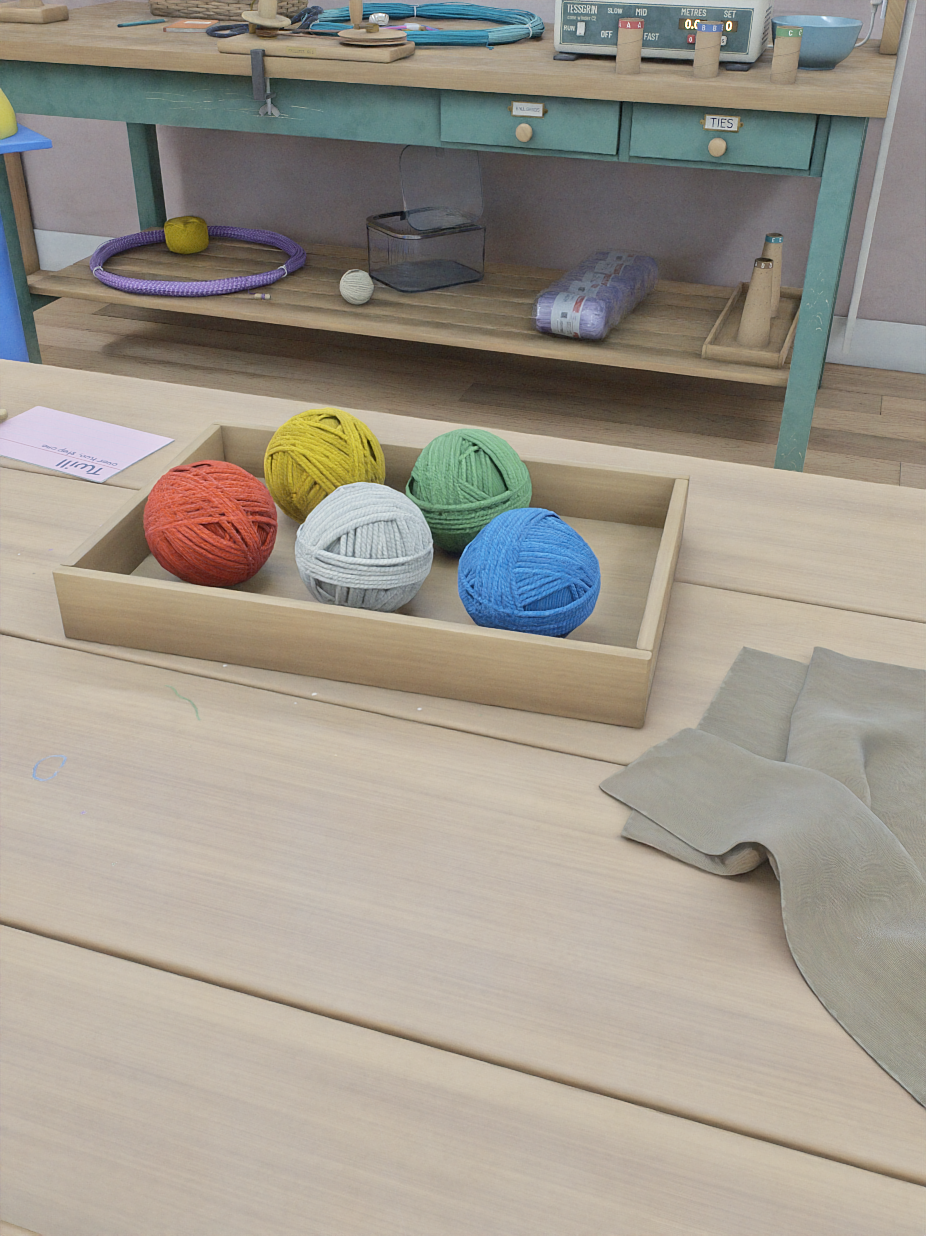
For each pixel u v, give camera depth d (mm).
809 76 2116
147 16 2760
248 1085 397
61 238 3580
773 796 505
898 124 2744
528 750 548
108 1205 362
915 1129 386
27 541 707
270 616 580
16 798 516
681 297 2765
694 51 2183
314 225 3317
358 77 2207
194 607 589
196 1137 381
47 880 475
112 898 467
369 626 568
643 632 558
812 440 2653
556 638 553
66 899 467
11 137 1746
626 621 630
